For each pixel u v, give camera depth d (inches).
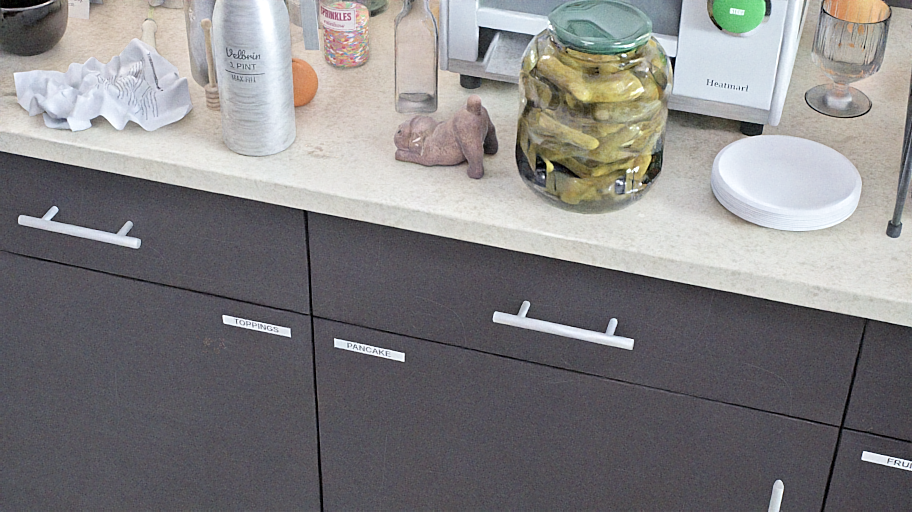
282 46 60.50
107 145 63.48
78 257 68.86
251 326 68.06
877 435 61.01
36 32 68.08
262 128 62.03
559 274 61.01
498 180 61.78
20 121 64.93
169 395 72.52
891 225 58.64
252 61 60.08
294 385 69.49
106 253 68.16
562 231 58.90
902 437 60.58
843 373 59.61
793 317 58.76
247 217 64.31
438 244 62.00
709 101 63.55
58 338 72.54
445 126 61.91
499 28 64.47
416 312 64.56
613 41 55.80
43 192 67.11
